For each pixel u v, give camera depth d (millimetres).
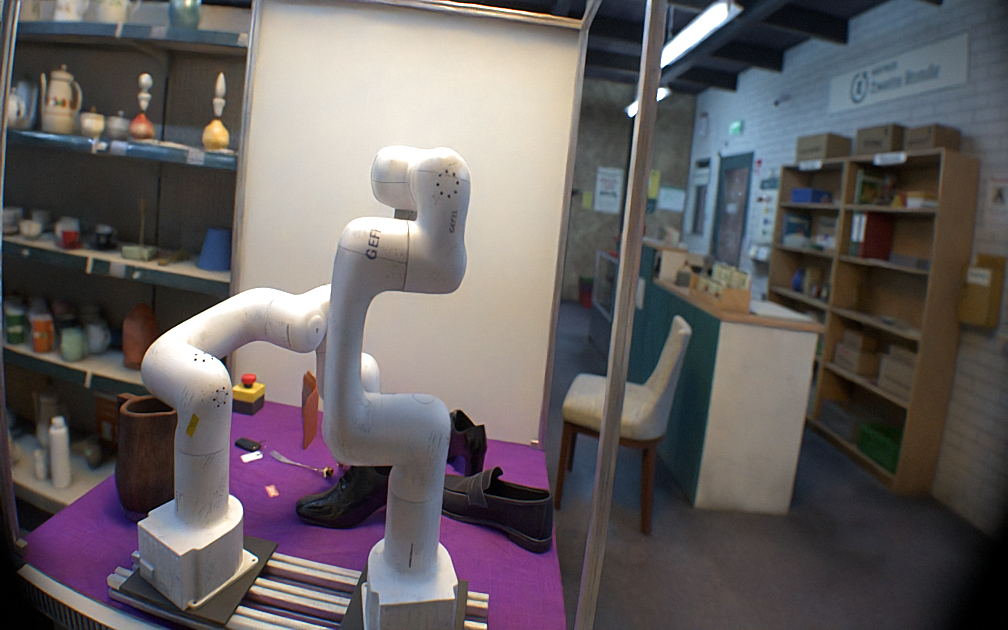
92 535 749
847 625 1821
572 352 5312
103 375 1629
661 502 2683
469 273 1355
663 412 2410
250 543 782
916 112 3445
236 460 1076
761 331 2605
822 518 2636
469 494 1005
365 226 622
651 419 2368
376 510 957
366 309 635
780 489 2657
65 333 1683
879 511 2728
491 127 1333
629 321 588
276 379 1385
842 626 1817
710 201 7234
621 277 586
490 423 1376
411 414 655
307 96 1340
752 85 6222
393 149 761
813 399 3986
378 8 1323
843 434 3545
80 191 1958
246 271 1370
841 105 4385
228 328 831
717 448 2640
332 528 922
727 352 2610
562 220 1322
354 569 829
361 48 1329
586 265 8265
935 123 2947
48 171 1952
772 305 3031
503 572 880
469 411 1376
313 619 695
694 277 3085
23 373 1972
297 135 1346
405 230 635
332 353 614
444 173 639
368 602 652
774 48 5454
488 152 1336
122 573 658
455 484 1052
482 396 1373
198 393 658
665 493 2780
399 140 1340
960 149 2945
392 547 666
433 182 637
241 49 1752
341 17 1326
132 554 700
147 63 1930
